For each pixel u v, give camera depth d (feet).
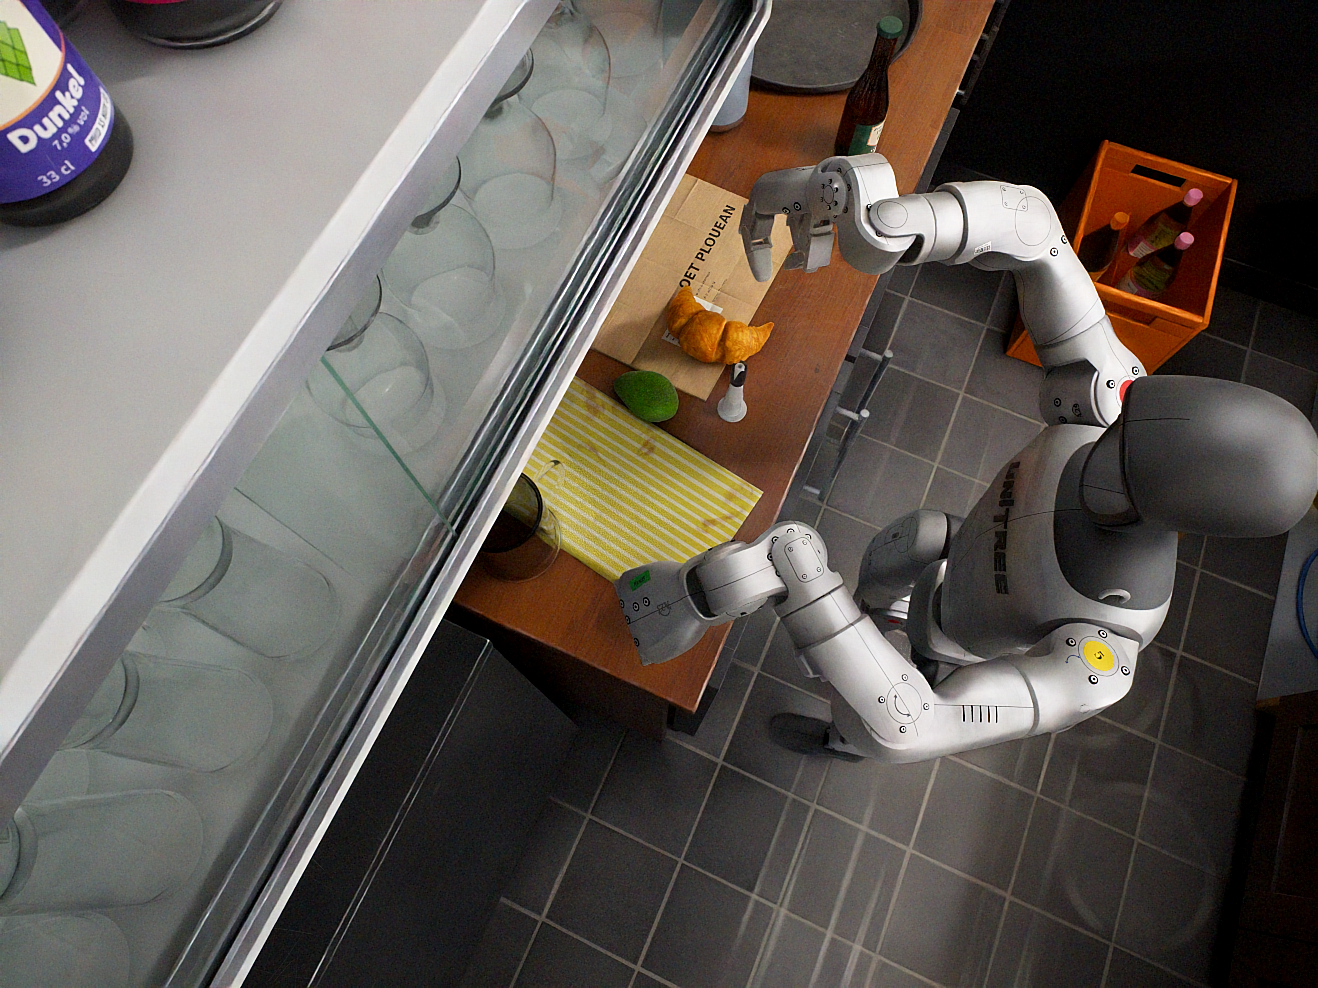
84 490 0.868
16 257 0.967
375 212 1.061
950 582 3.142
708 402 3.386
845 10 4.121
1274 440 1.819
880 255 2.333
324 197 0.999
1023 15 5.797
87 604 0.860
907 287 7.055
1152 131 6.145
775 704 5.855
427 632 1.858
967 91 5.034
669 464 3.284
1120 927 5.379
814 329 3.507
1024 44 5.974
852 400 6.682
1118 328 6.036
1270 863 5.025
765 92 3.954
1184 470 1.851
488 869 4.484
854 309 3.542
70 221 0.985
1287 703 5.455
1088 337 2.520
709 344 3.298
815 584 2.138
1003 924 5.385
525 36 1.232
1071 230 6.147
